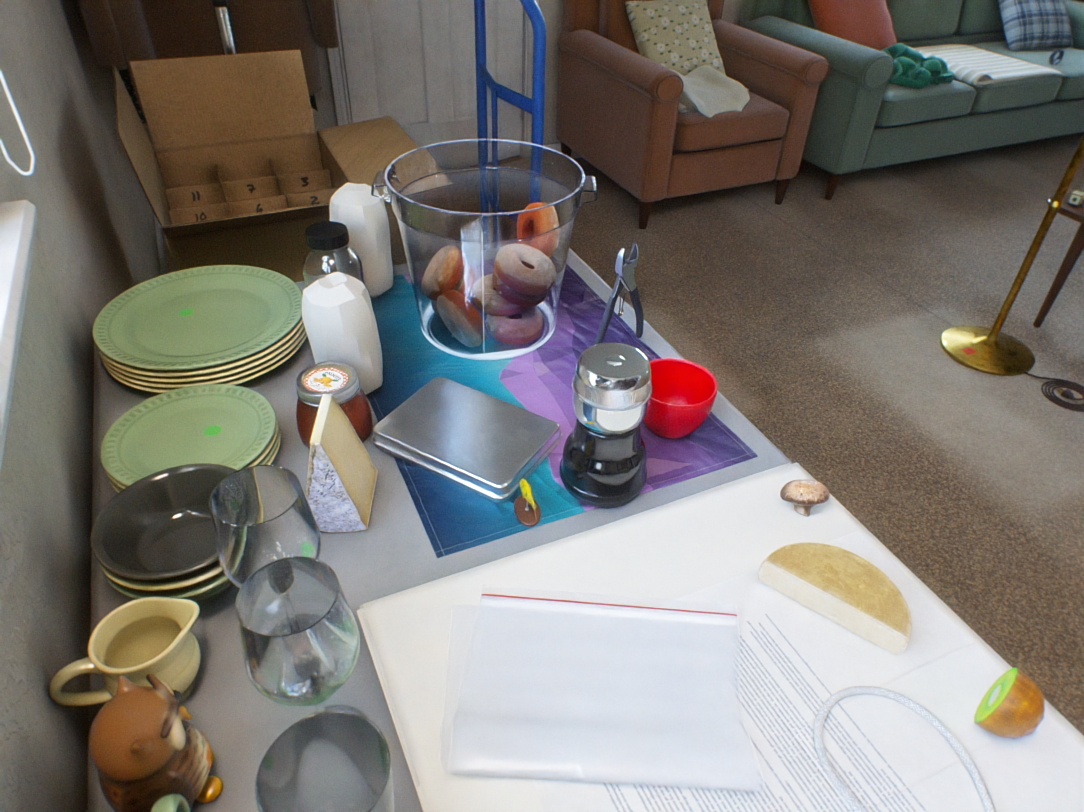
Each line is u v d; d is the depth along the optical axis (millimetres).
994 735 620
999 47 3884
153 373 922
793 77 3007
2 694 503
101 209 1556
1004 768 599
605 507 833
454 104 3353
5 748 487
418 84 3234
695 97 2946
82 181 1404
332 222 1034
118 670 576
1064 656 1563
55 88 1377
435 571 756
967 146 3567
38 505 675
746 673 658
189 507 749
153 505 732
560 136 3531
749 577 741
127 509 712
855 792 580
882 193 3490
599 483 806
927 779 590
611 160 3147
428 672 650
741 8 3655
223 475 742
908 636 661
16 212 725
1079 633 1608
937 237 3133
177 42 1965
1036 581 1716
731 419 961
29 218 726
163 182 1708
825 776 589
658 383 960
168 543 719
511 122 3502
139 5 1895
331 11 2004
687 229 3129
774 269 2871
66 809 561
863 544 780
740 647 679
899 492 1931
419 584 743
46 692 581
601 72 3052
